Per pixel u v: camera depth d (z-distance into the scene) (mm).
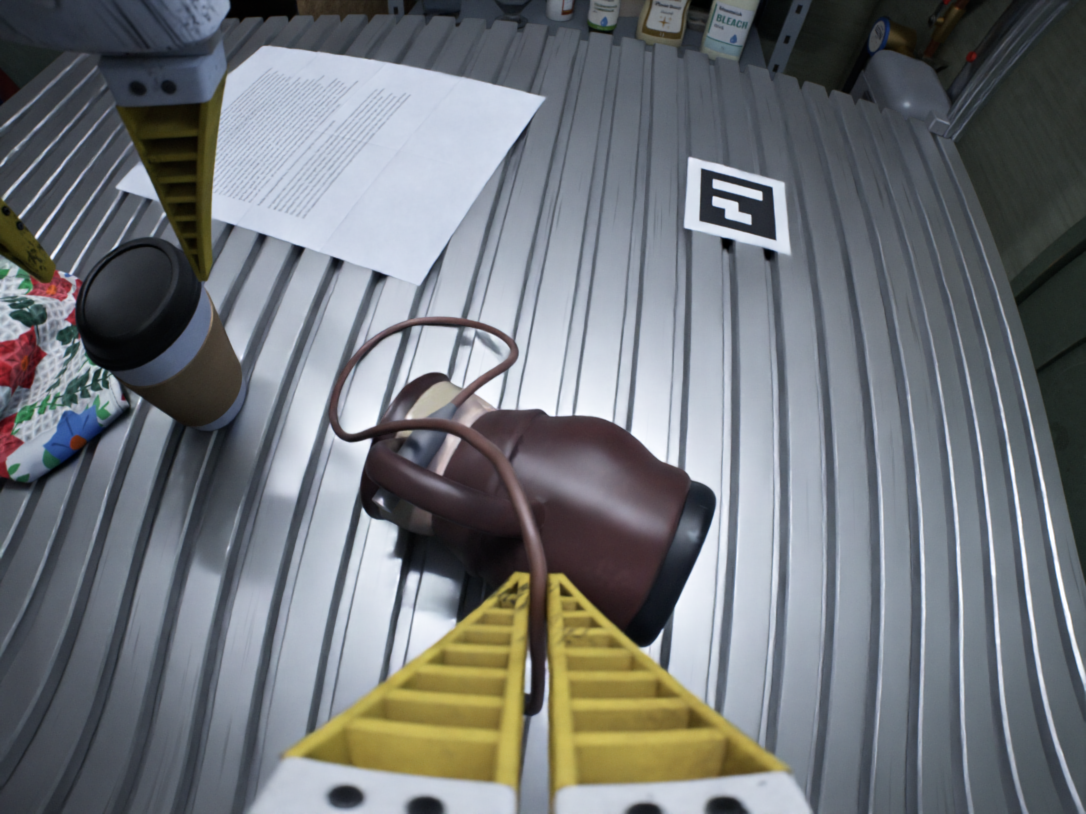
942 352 360
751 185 410
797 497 306
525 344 349
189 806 221
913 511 314
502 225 374
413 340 345
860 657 269
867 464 331
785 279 373
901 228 414
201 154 145
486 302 346
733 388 342
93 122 412
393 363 324
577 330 356
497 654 99
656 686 90
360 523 296
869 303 372
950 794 235
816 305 374
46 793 208
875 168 442
